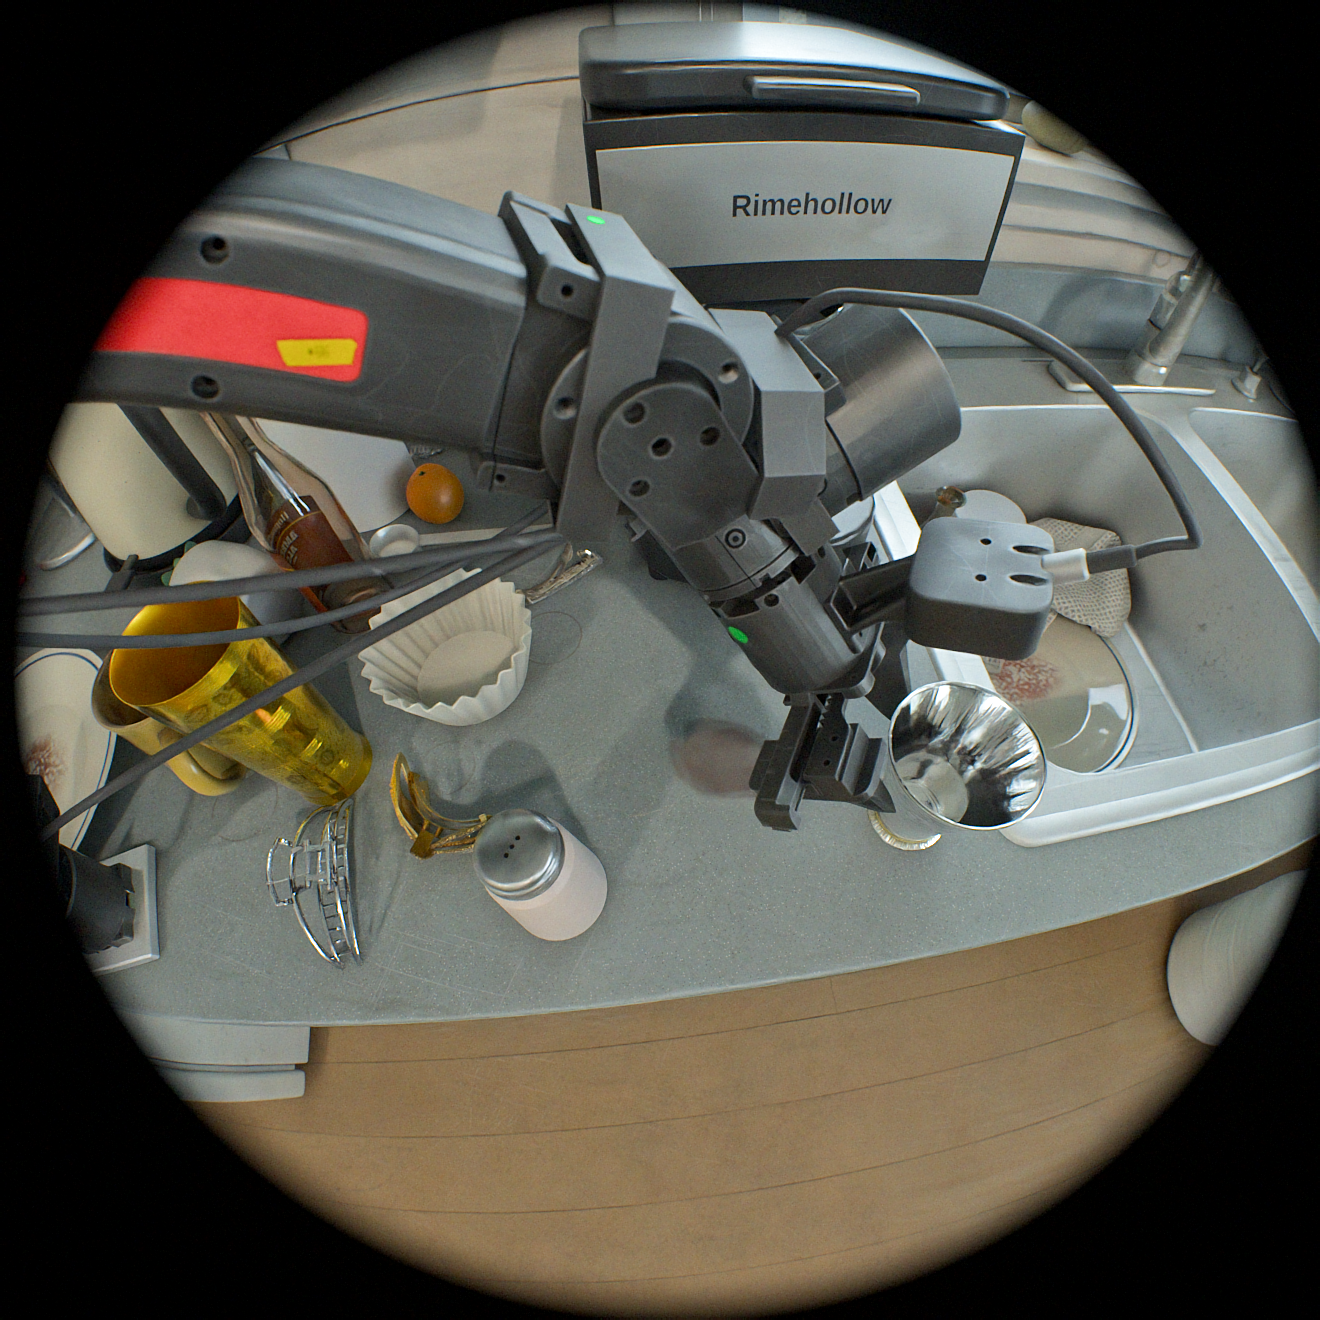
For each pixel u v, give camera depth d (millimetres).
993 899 330
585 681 418
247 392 110
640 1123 974
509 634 432
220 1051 770
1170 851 338
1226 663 535
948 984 1083
